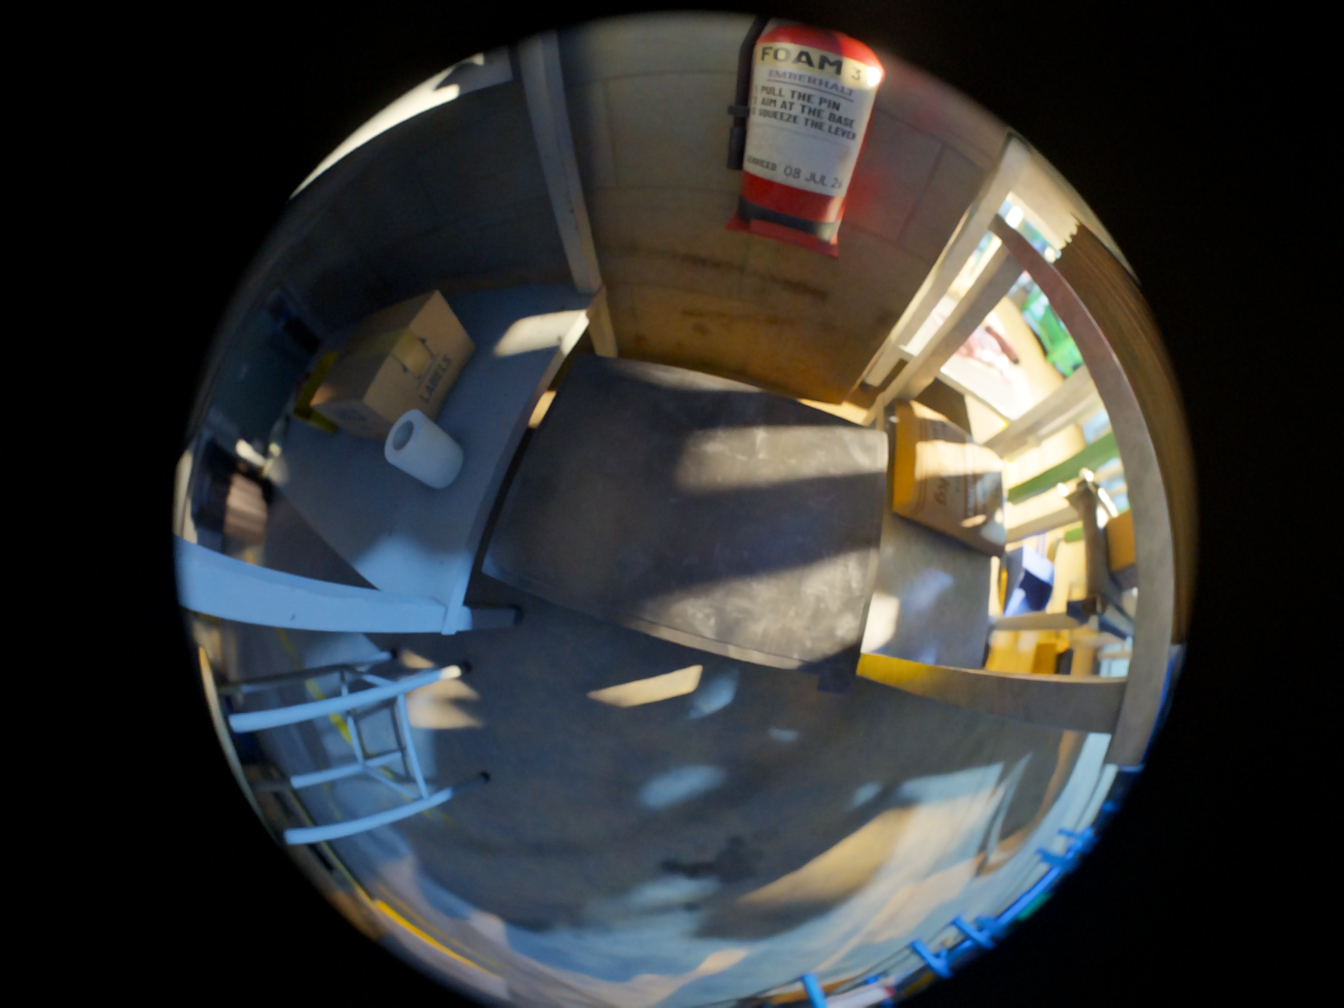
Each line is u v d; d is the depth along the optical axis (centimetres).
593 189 30.9
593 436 39.3
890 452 52.4
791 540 36.5
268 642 48.2
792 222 23.5
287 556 59.6
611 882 43.8
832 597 35.0
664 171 27.1
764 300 49.5
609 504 37.3
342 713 48.7
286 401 54.9
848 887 41.1
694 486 37.9
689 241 40.5
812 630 34.1
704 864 46.2
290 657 49.5
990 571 47.2
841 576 35.5
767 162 17.0
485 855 42.8
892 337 54.0
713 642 34.0
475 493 39.3
